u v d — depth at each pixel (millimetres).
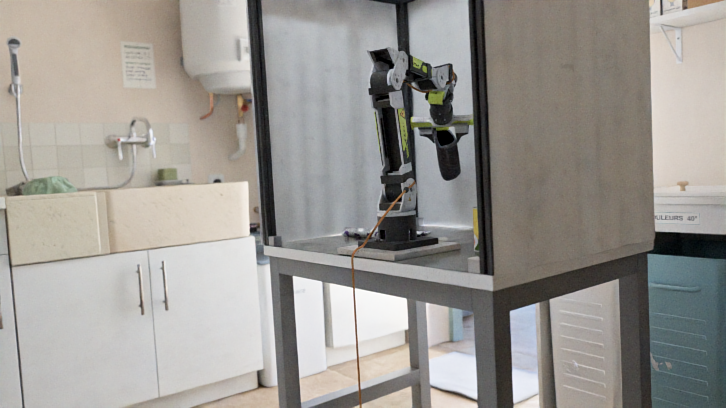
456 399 2347
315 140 1865
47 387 2038
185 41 2688
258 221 3185
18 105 2435
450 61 1923
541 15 1148
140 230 2212
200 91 2979
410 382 2035
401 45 2043
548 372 2031
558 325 1963
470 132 1873
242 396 2509
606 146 1296
